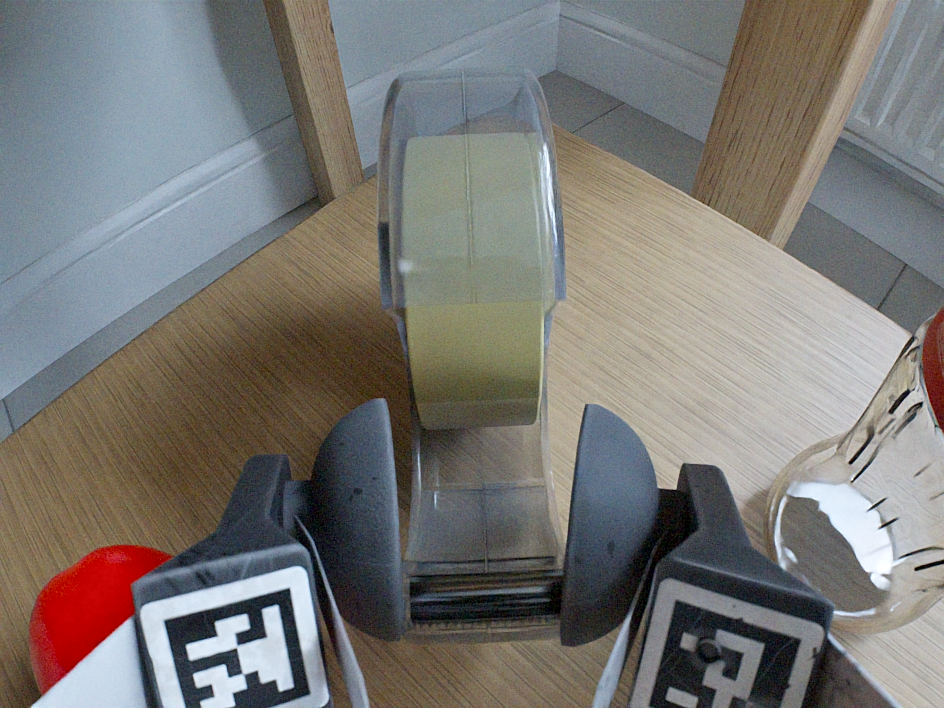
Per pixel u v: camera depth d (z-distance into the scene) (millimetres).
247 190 829
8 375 704
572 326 188
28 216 623
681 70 934
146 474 161
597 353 182
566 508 153
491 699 125
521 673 129
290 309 196
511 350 106
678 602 59
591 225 216
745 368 176
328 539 78
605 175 234
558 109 1064
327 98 722
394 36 855
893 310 759
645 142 996
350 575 76
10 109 534
